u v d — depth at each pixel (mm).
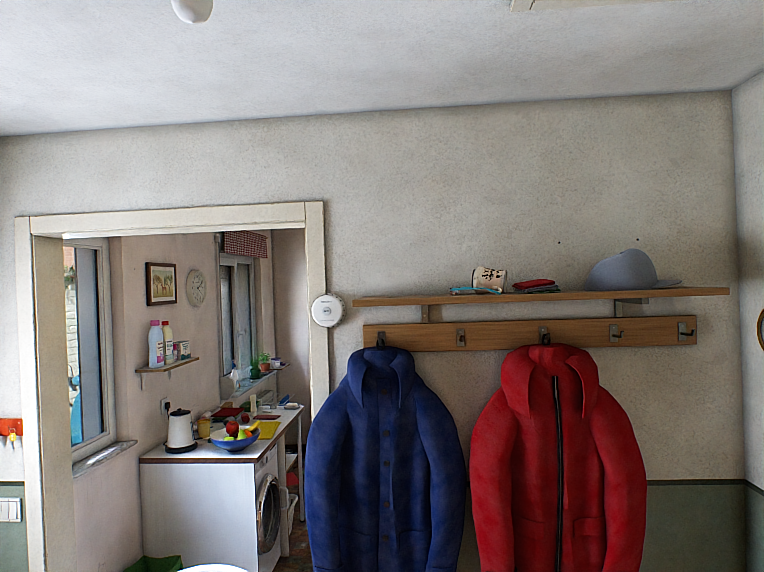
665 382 1551
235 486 2776
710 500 1542
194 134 1669
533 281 1457
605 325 1547
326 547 1498
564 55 1255
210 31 1075
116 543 2587
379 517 1544
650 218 1552
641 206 1554
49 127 1654
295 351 5553
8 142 1723
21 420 1711
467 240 1598
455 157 1600
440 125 1603
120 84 1332
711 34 1163
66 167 1706
